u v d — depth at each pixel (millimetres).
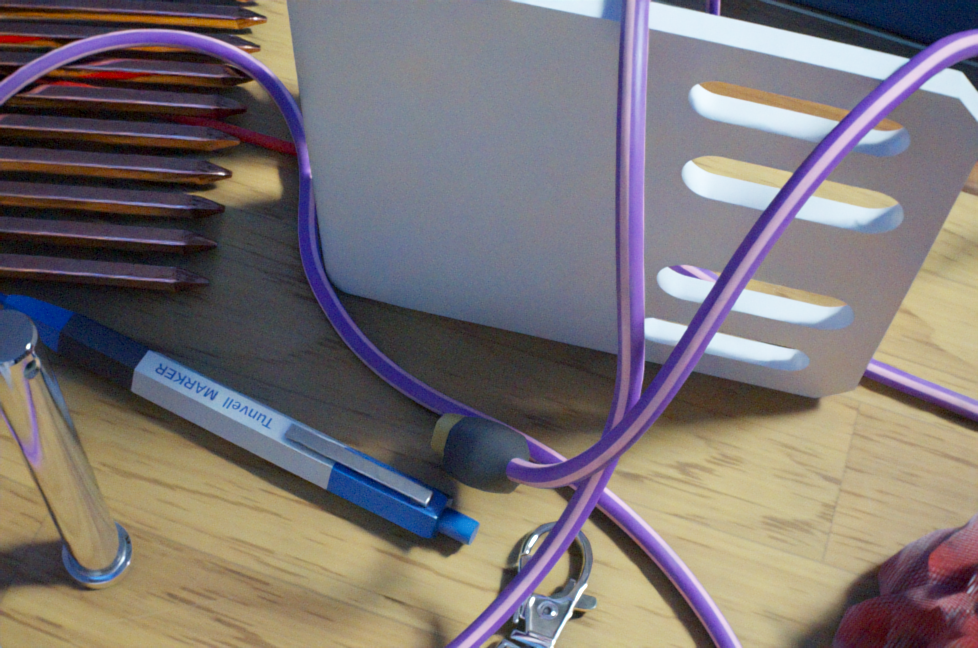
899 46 1670
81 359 333
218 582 310
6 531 315
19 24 388
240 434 322
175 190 369
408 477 315
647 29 238
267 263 357
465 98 272
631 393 260
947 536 308
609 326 335
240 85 390
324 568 313
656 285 314
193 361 341
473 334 348
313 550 316
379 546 317
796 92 247
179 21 396
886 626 290
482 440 302
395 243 325
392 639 305
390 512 313
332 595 310
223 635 304
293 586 311
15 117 369
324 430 332
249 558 314
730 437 334
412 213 313
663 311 323
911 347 350
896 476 330
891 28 1682
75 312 341
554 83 262
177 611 306
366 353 338
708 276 348
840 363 323
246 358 342
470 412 330
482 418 313
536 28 249
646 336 336
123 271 345
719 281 240
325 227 330
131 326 346
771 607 311
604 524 321
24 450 260
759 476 329
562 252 312
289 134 381
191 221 364
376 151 295
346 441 331
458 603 310
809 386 336
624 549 318
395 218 316
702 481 328
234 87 389
